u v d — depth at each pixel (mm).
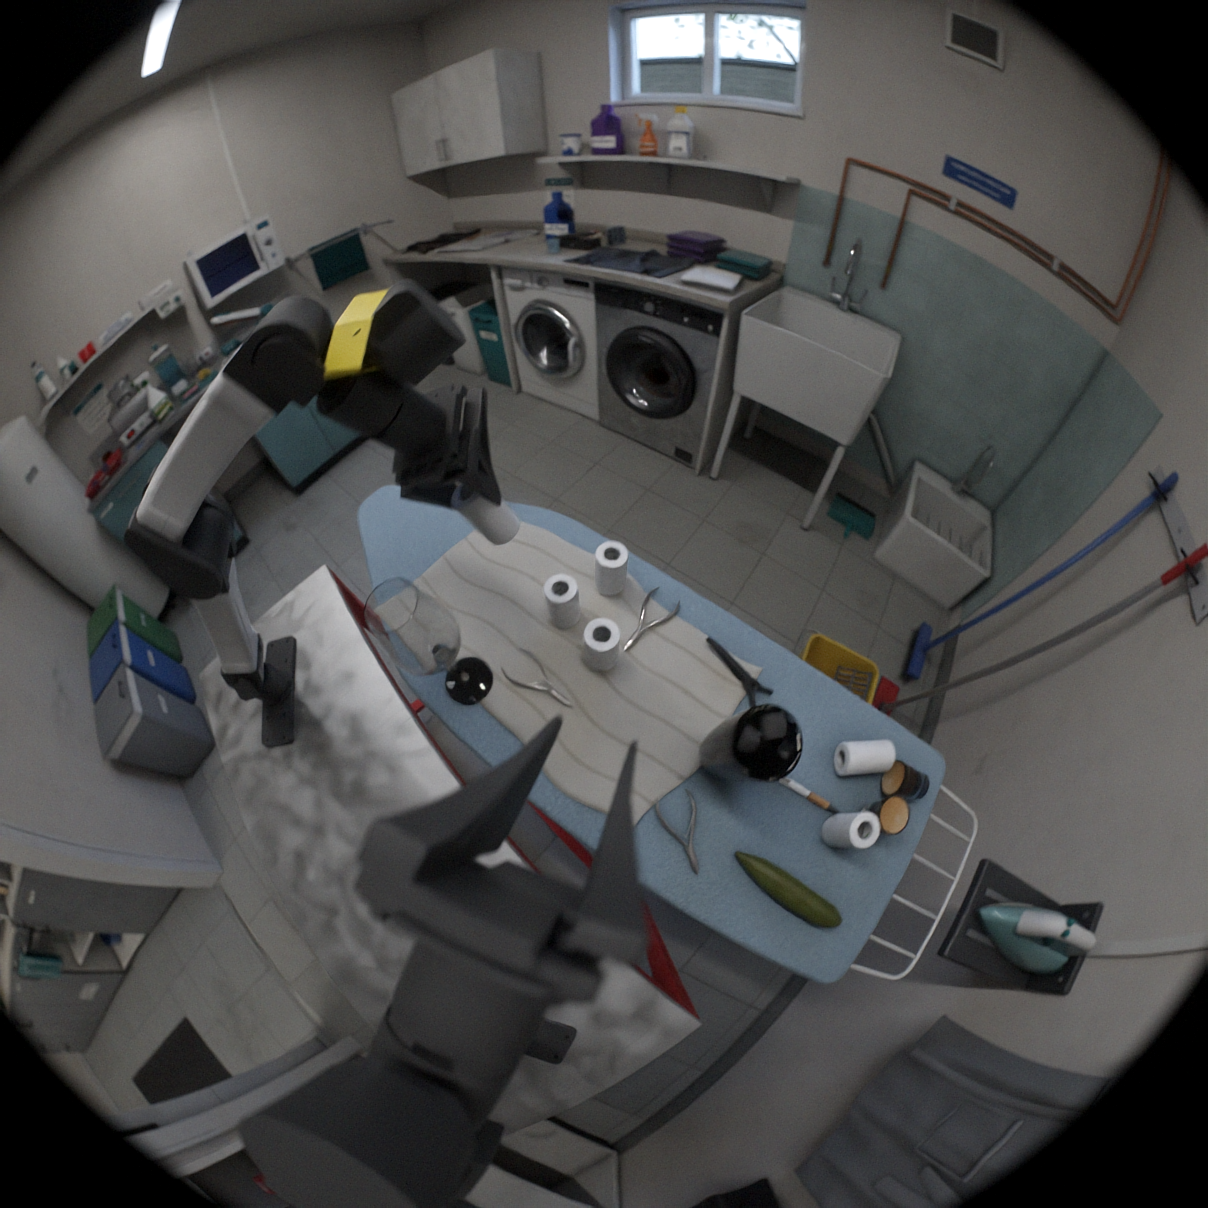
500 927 84
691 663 548
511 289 1749
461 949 82
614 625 500
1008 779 632
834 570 1634
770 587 1605
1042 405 908
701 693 525
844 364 1068
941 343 1115
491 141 1227
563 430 2151
